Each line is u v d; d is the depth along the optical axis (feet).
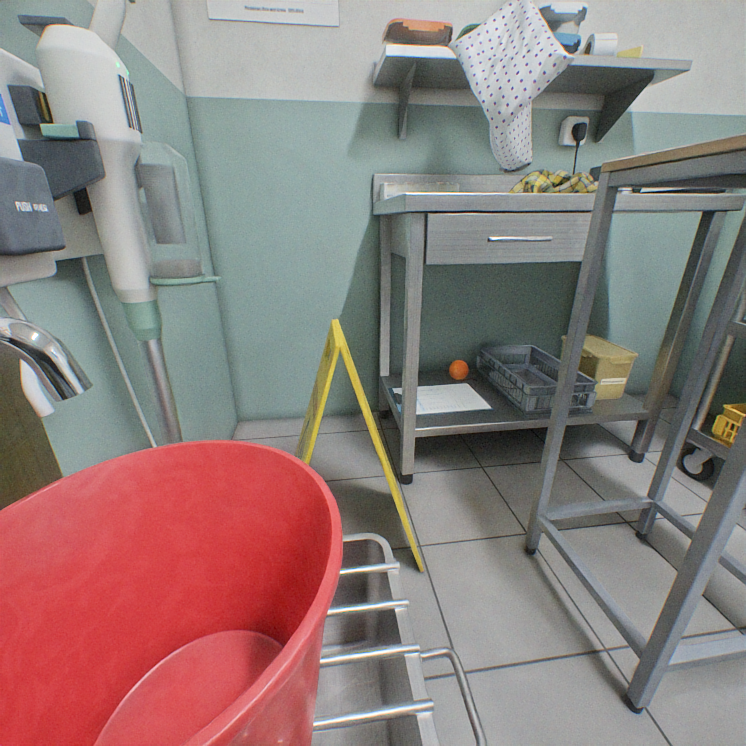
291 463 1.134
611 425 5.069
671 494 3.788
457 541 3.245
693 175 1.592
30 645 0.967
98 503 1.119
